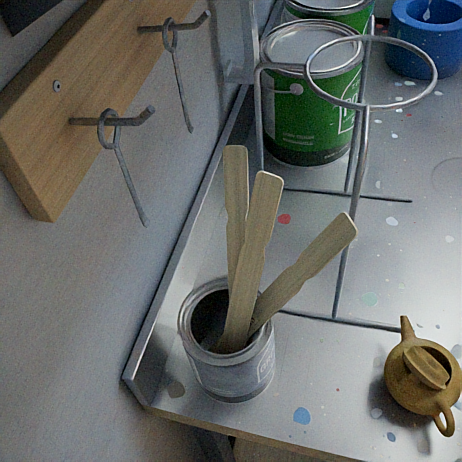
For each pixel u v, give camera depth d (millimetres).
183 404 579
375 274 669
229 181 494
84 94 341
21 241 327
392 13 922
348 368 586
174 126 574
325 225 734
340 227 420
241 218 502
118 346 510
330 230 430
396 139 843
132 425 584
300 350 608
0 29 276
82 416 452
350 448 526
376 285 657
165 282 589
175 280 602
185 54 574
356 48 709
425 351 525
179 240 630
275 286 486
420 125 861
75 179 346
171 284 589
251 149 867
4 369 328
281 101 729
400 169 795
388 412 547
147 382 558
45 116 302
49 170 314
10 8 268
